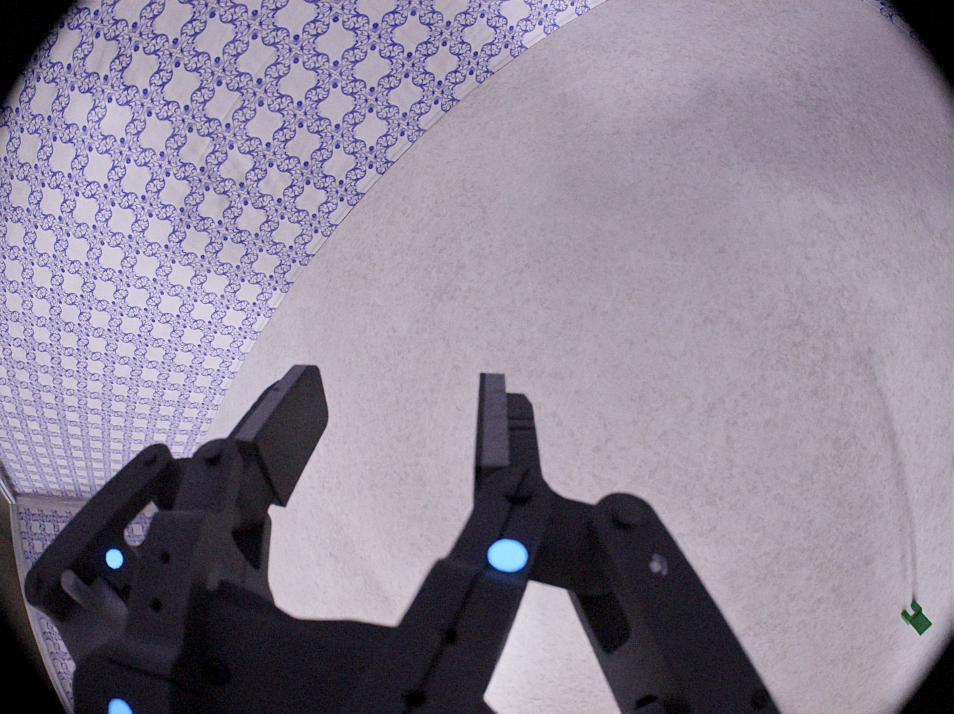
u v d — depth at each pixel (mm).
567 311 273
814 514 159
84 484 462
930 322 110
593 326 261
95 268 242
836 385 163
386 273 375
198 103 203
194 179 267
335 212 419
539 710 229
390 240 380
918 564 83
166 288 343
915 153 97
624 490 235
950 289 93
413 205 370
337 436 387
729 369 208
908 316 126
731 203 213
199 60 167
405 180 383
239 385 542
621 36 264
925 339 114
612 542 51
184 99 189
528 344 286
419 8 235
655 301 240
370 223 403
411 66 296
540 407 275
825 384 168
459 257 329
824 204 169
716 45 209
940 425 97
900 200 121
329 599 378
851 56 116
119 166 188
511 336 294
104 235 226
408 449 333
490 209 319
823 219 171
